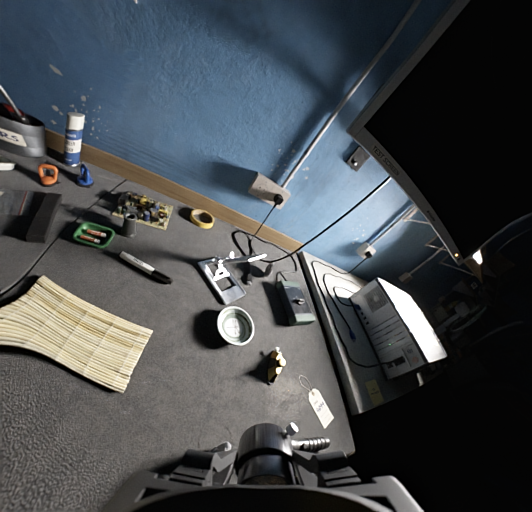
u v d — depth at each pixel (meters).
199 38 0.336
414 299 1.514
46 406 0.142
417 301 1.560
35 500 0.120
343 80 0.440
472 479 1.292
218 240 0.606
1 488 0.119
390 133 0.223
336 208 0.758
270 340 0.440
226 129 0.519
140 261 0.369
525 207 0.245
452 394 2.379
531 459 1.884
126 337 0.264
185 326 0.348
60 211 0.328
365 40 0.348
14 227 0.231
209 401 0.275
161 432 0.202
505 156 0.195
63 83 0.330
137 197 0.513
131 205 0.466
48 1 0.269
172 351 0.301
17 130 0.298
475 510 1.096
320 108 0.497
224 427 0.255
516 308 2.413
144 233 0.447
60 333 0.199
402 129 0.215
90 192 0.421
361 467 0.869
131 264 0.369
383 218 0.817
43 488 0.122
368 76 0.427
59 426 0.139
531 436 2.071
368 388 0.467
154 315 0.327
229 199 0.685
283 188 0.661
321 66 0.414
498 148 0.189
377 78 0.428
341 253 0.958
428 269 1.186
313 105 0.490
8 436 0.127
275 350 0.426
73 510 0.122
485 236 0.311
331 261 0.996
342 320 0.653
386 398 0.473
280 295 0.576
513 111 0.163
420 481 0.977
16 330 0.159
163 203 0.571
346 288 0.879
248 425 0.275
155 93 0.420
